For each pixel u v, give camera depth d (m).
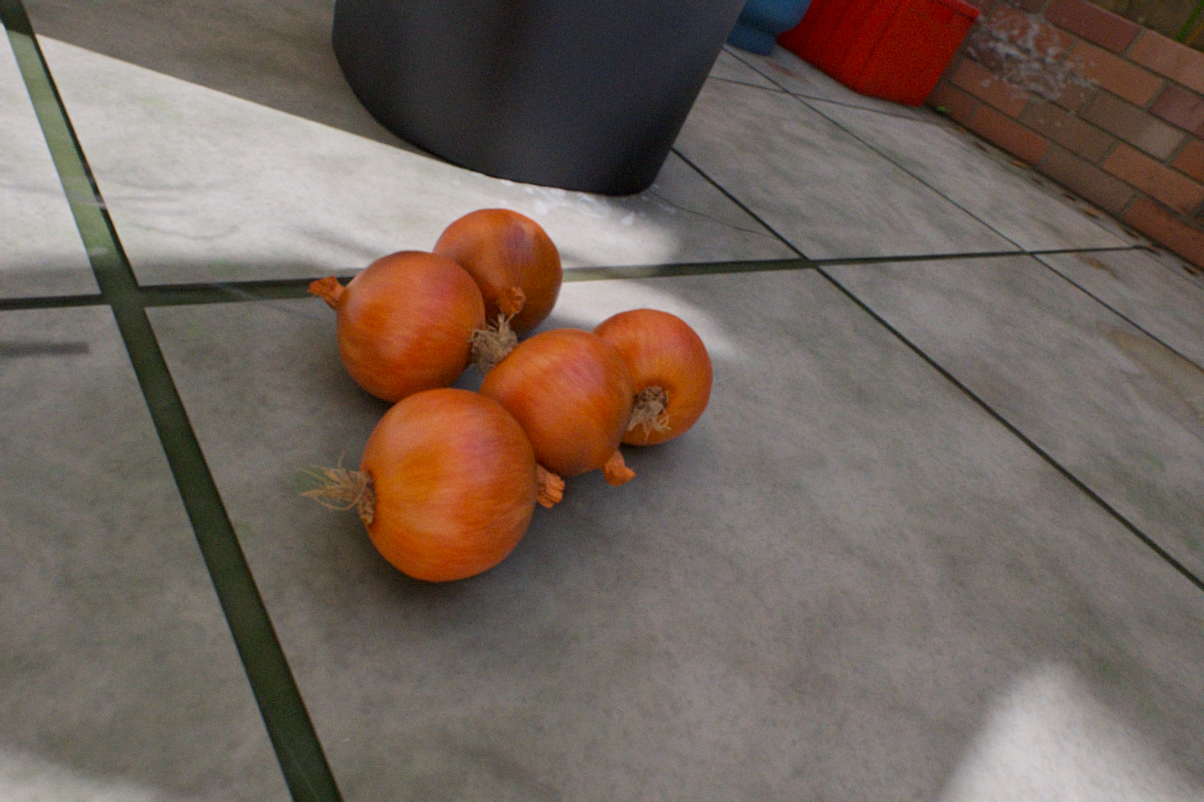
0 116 0.422
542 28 0.521
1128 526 0.558
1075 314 0.939
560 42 0.533
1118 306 1.052
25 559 0.245
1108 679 0.406
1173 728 0.395
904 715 0.332
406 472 0.253
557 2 0.511
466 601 0.293
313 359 0.365
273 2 0.721
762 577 0.365
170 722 0.224
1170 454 0.695
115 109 0.470
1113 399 0.751
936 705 0.344
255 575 0.269
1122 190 1.620
